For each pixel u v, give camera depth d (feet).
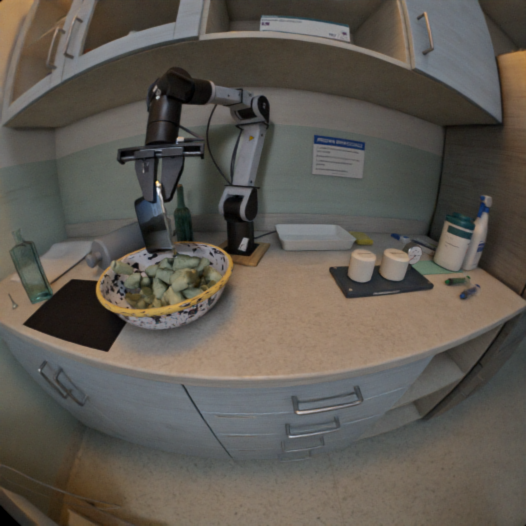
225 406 1.027
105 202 2.254
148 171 0.883
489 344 1.398
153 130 0.822
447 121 1.781
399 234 2.713
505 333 1.256
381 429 2.153
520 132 0.872
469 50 0.732
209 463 1.950
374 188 2.492
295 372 0.799
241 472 1.876
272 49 1.069
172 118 0.859
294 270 1.657
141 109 1.822
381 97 1.749
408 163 2.353
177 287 0.911
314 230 2.466
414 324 1.030
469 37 0.643
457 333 0.898
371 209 2.615
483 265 1.710
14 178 1.118
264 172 2.331
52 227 1.970
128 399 1.021
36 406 1.024
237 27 1.461
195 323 1.054
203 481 1.651
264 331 1.032
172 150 0.892
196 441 1.432
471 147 1.665
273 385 0.796
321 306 1.233
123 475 1.340
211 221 2.466
